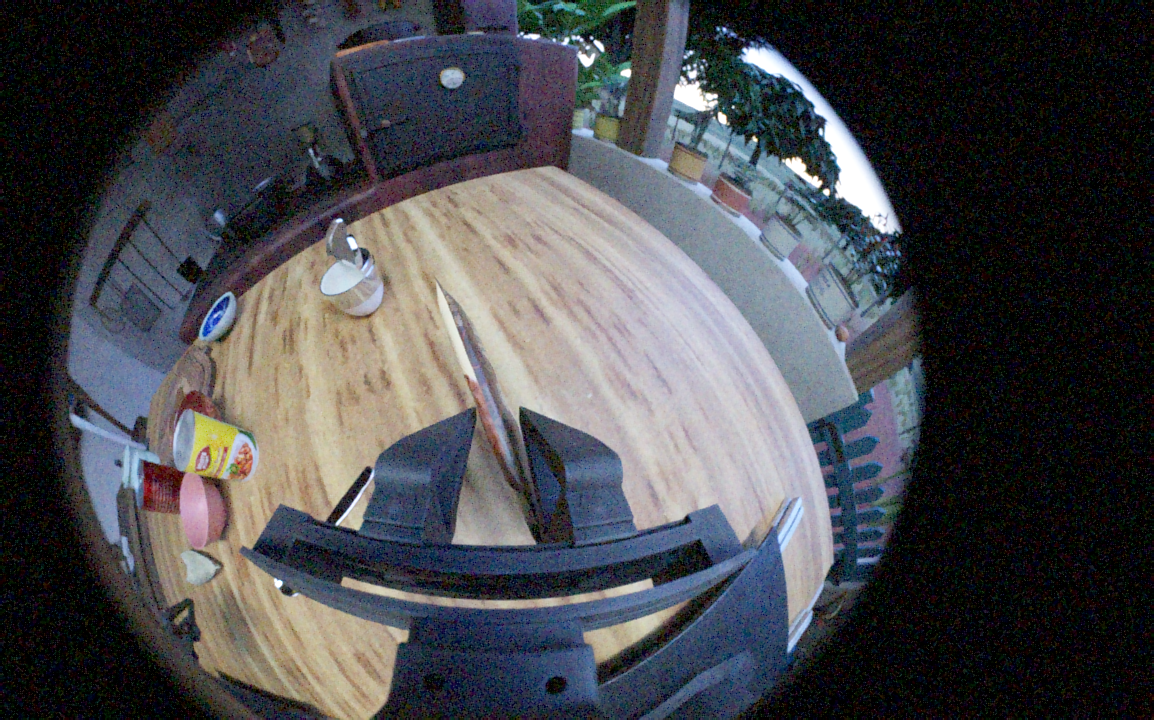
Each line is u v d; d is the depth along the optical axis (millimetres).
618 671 104
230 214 633
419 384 251
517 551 55
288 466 221
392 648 137
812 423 304
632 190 614
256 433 240
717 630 81
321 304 317
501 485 206
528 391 239
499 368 251
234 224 471
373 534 55
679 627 116
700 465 190
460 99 388
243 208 543
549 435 92
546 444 87
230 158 411
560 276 298
